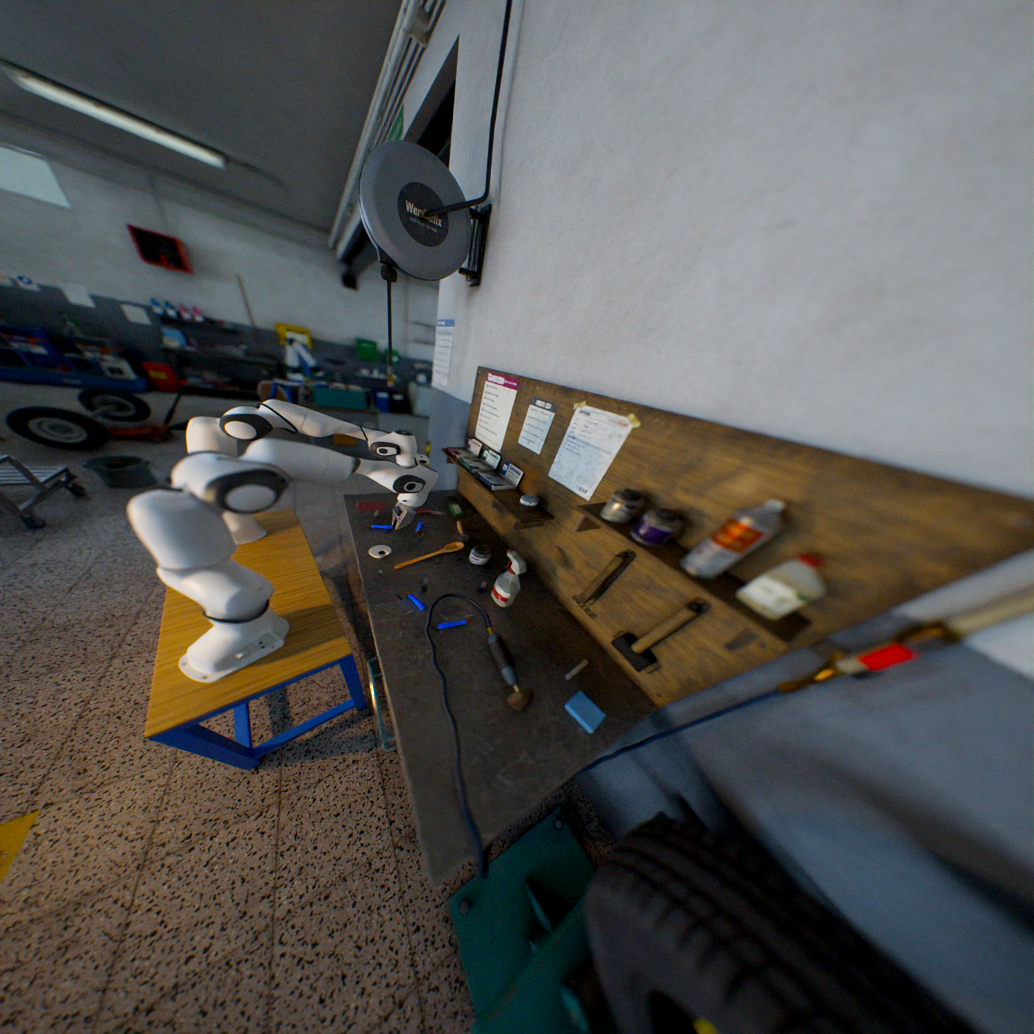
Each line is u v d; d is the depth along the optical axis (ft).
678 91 1.678
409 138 5.194
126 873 2.536
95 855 2.586
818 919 0.964
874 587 1.286
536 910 2.699
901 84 1.092
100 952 2.217
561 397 2.750
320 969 2.323
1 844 2.543
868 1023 0.767
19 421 7.591
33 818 2.695
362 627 5.128
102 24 5.505
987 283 1.016
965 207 1.027
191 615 2.717
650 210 1.908
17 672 3.632
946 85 1.021
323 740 3.617
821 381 1.386
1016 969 1.190
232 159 9.449
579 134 2.255
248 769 3.216
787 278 1.427
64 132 10.085
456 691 2.201
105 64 6.505
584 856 3.140
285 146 8.116
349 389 9.971
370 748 3.636
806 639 1.513
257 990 2.204
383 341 18.861
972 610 1.143
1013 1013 1.213
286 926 2.459
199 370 16.037
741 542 1.445
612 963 1.274
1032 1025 1.179
